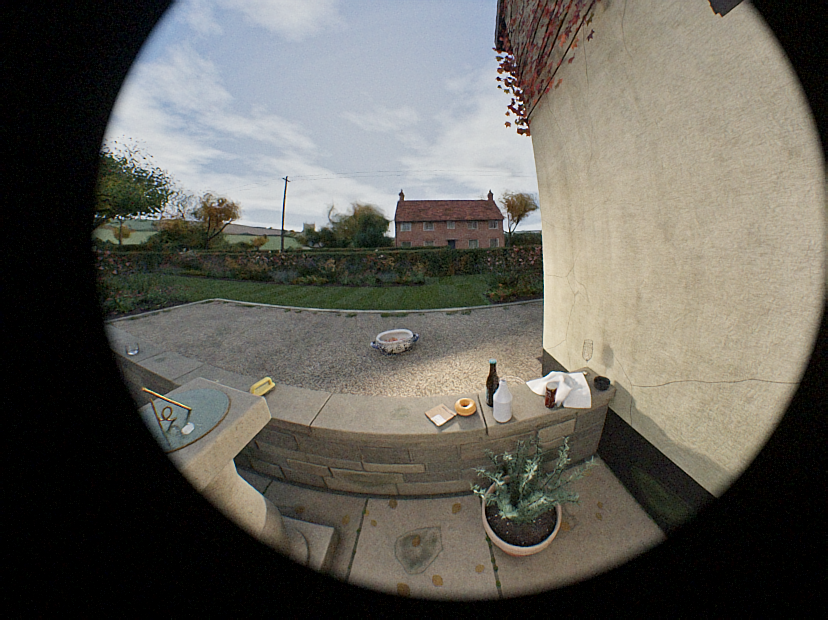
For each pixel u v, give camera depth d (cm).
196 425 17.0
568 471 63.7
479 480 62.1
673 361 47.3
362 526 37.4
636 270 71.2
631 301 72.7
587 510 40.1
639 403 56.6
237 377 67.3
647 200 64.9
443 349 215.8
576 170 111.5
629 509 33.6
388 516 44.5
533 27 112.9
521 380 148.0
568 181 120.9
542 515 36.0
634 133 66.3
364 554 25.9
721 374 29.4
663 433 40.9
